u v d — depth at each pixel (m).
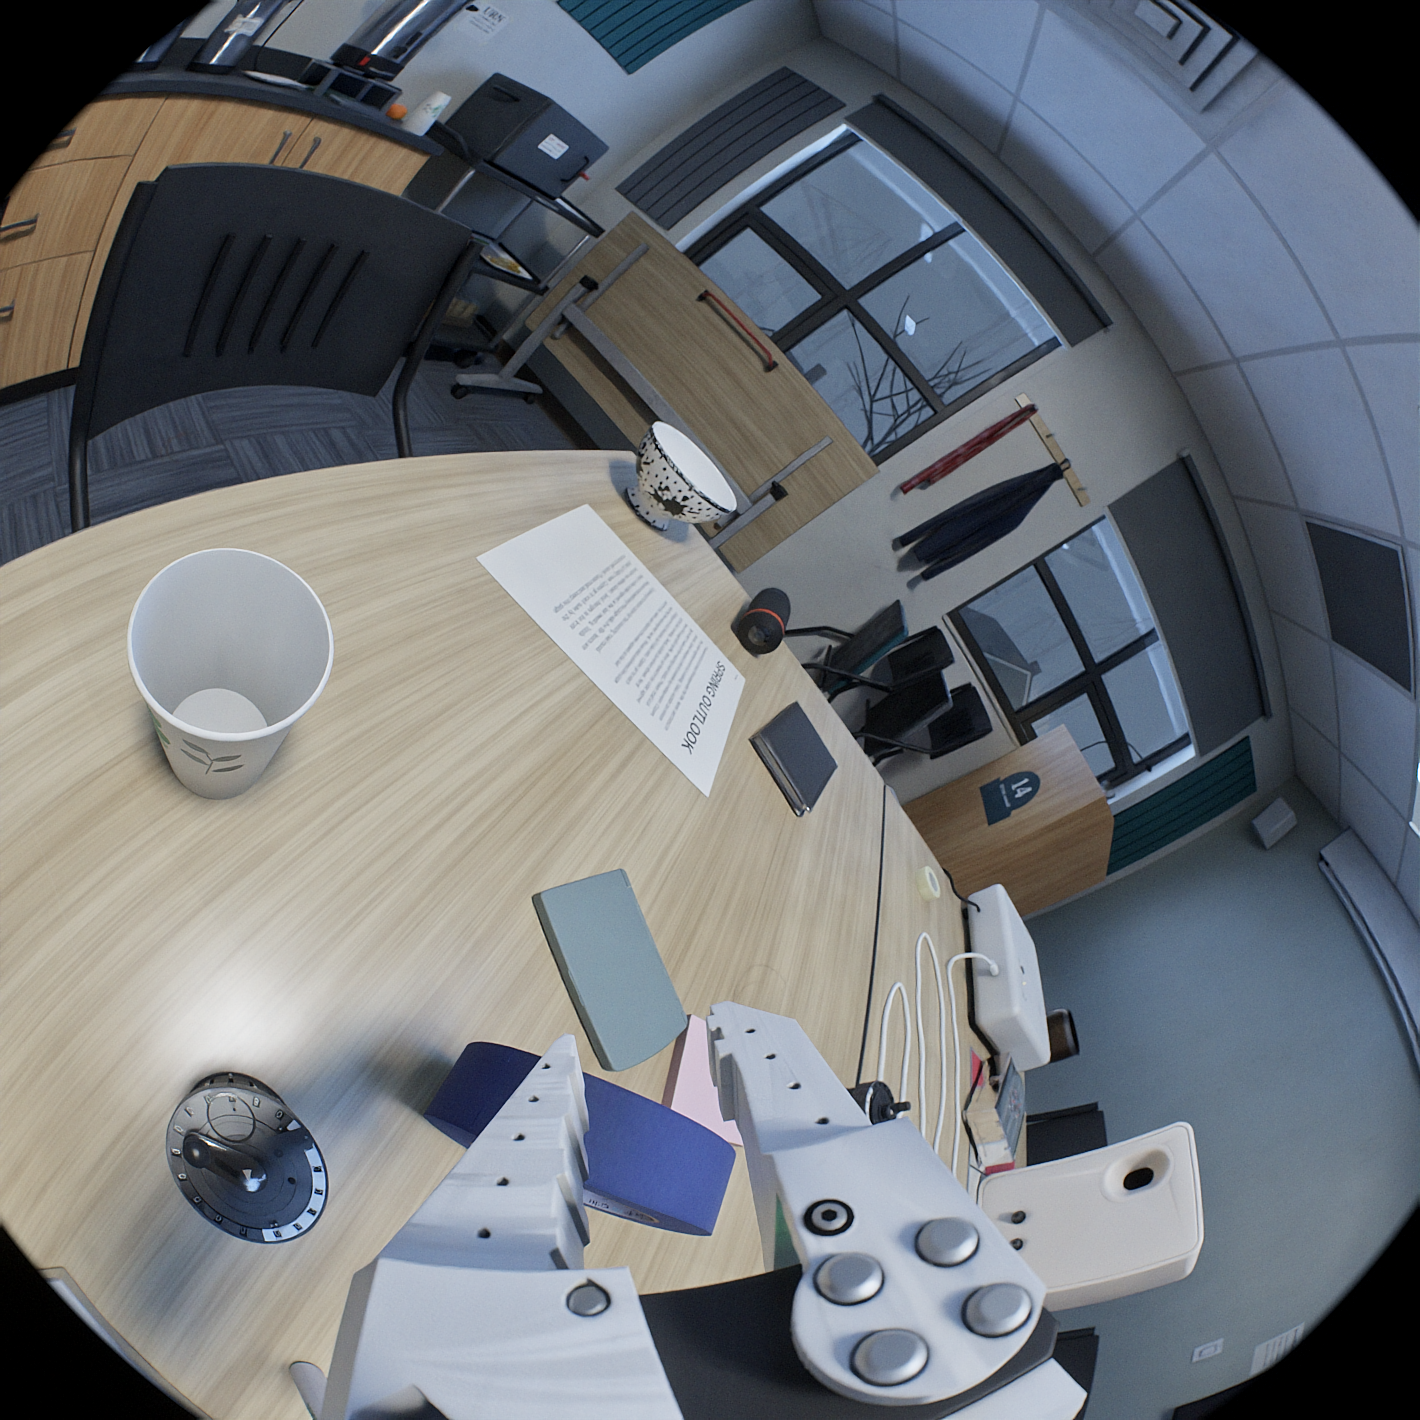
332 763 0.222
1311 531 0.936
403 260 0.393
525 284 1.565
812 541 2.201
